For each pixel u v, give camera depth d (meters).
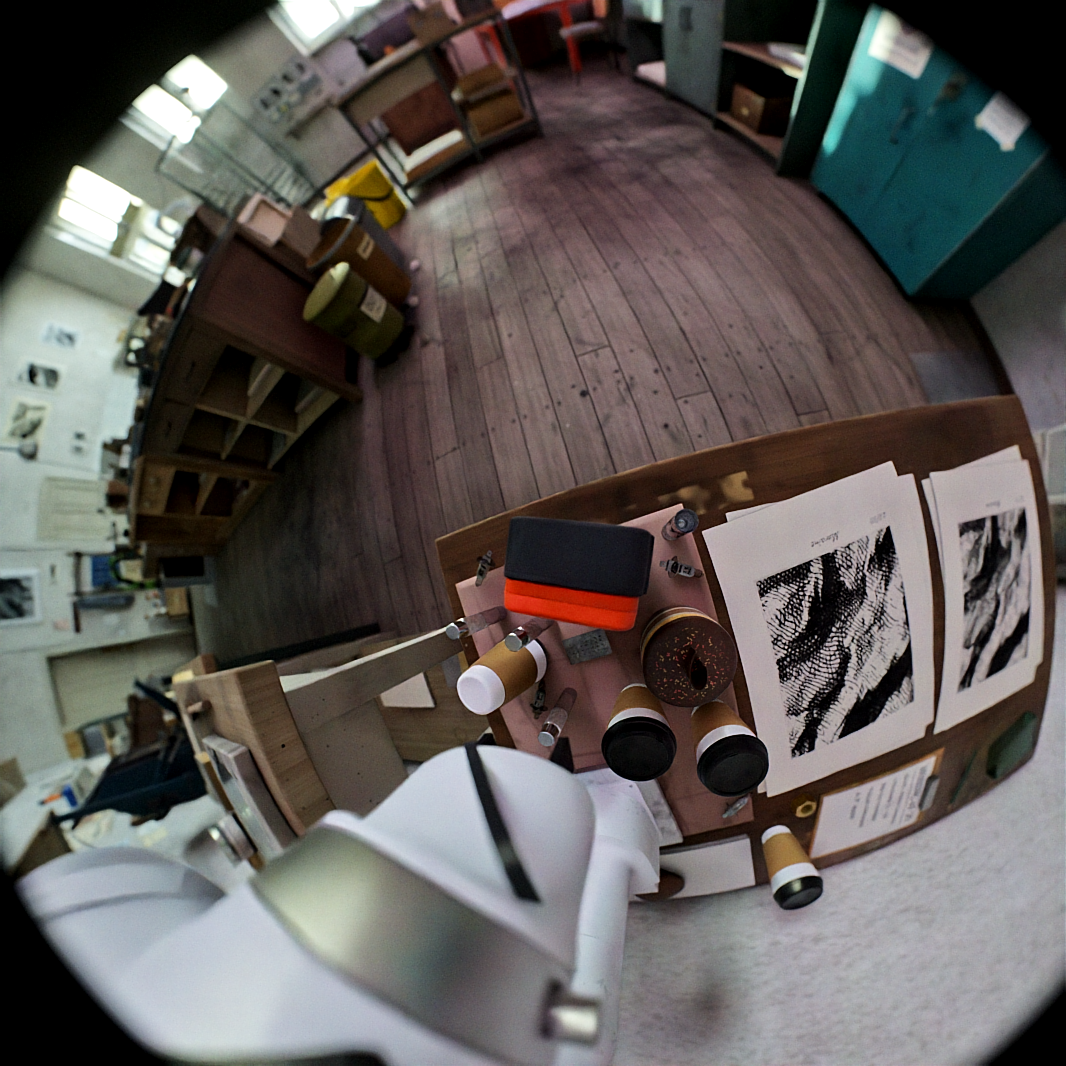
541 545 0.152
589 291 0.867
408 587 1.123
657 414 0.855
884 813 0.223
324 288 0.630
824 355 0.686
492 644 0.344
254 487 1.336
